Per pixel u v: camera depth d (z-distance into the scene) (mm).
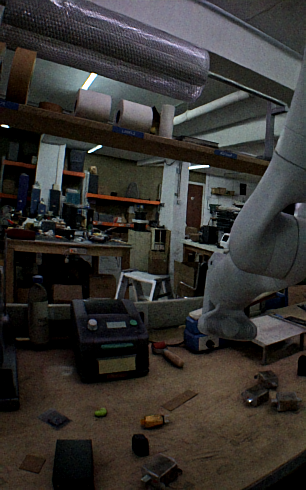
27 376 574
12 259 2524
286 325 1131
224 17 2304
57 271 3326
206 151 1036
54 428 439
